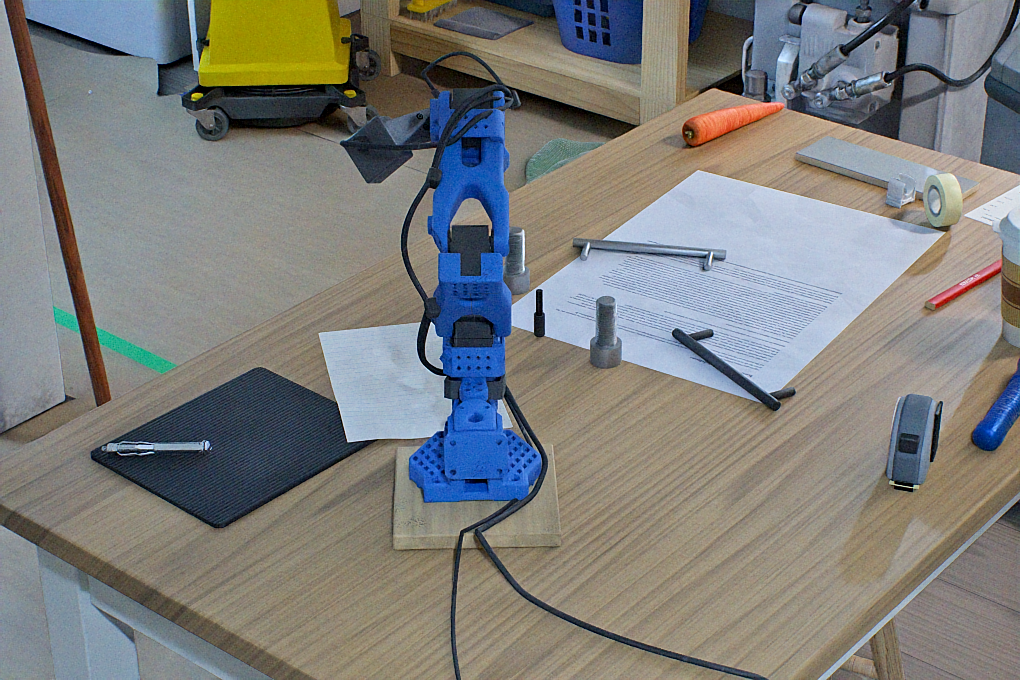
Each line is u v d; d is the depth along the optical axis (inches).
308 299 78.32
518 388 72.24
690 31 168.32
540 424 70.06
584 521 64.80
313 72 163.98
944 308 77.40
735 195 86.48
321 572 62.42
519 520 63.80
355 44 169.35
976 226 83.70
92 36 183.90
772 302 77.88
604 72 163.91
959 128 145.17
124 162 162.10
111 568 63.00
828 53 139.49
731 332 75.78
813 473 67.22
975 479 66.86
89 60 181.95
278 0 162.32
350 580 62.04
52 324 126.26
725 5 177.11
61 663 70.92
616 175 88.39
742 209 85.24
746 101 95.77
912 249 81.83
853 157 89.09
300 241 149.32
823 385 72.31
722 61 165.91
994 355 74.17
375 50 177.95
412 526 63.54
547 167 158.28
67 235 115.74
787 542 63.71
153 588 61.87
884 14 143.73
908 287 78.94
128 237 150.06
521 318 76.84
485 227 61.34
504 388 66.83
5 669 105.17
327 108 167.27
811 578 62.01
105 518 65.10
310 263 146.14
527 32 172.12
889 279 79.52
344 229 151.07
